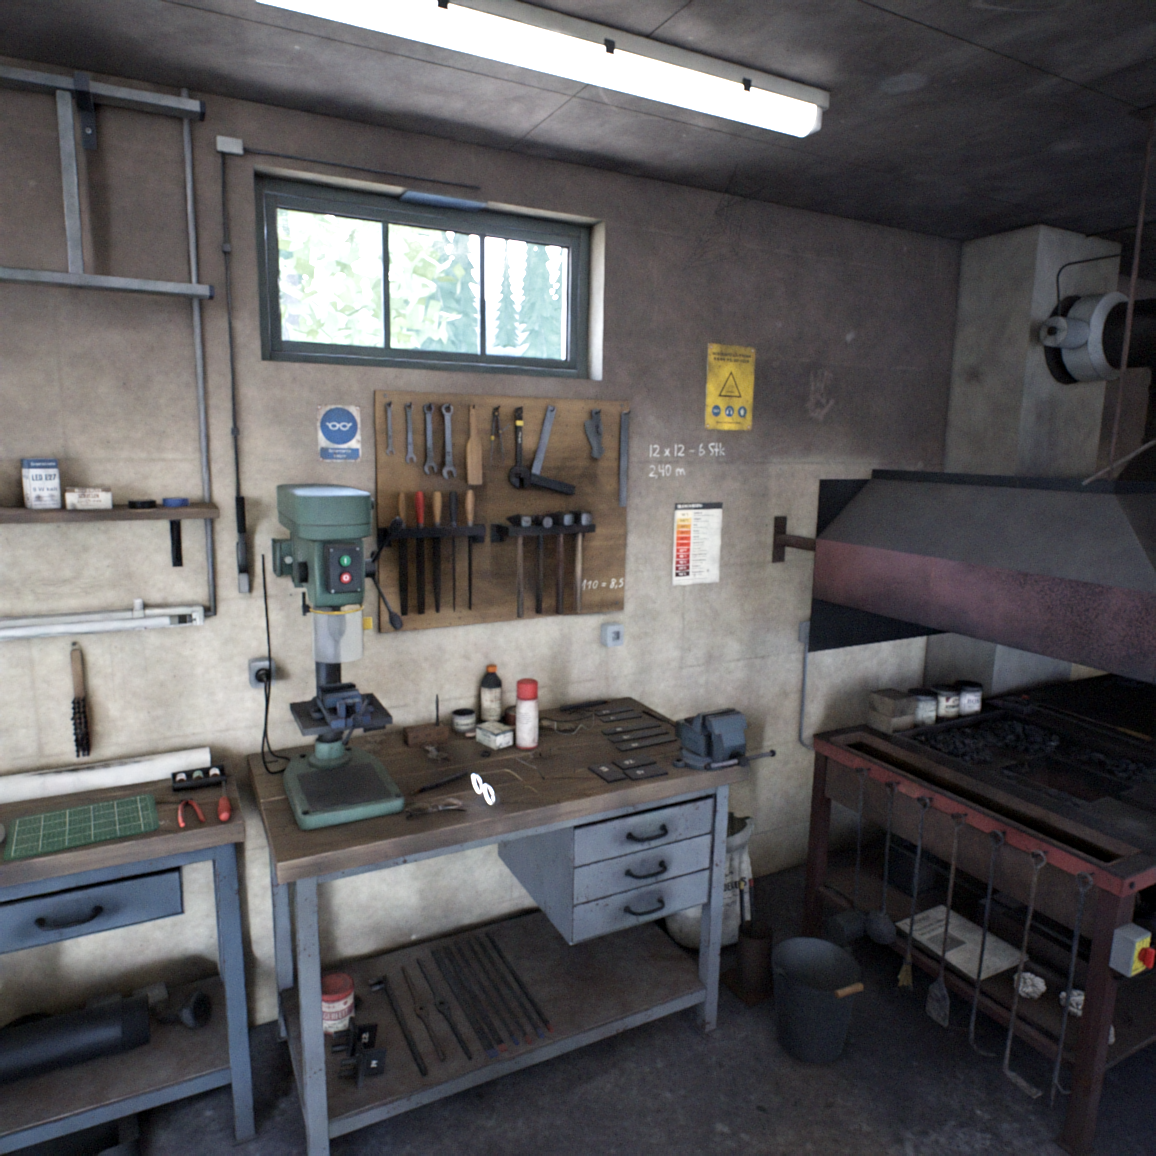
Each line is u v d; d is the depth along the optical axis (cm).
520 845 241.6
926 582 232.0
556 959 251.6
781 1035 237.1
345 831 184.3
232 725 226.1
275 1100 215.1
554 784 211.9
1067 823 215.7
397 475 235.0
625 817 216.6
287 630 229.1
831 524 271.3
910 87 189.2
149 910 183.4
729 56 176.0
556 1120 210.7
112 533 205.0
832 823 348.4
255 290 211.6
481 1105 215.1
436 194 227.6
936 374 335.0
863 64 178.3
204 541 215.4
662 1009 233.1
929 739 267.6
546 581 263.2
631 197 257.8
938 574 228.1
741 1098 218.9
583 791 207.9
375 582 199.9
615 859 216.5
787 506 308.4
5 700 199.7
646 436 274.3
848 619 283.6
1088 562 195.0
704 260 274.1
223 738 225.5
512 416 248.7
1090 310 298.7
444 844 187.4
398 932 260.1
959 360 334.8
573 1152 201.2
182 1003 219.7
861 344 313.1
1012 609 208.5
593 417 260.2
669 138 224.6
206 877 229.2
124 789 203.5
